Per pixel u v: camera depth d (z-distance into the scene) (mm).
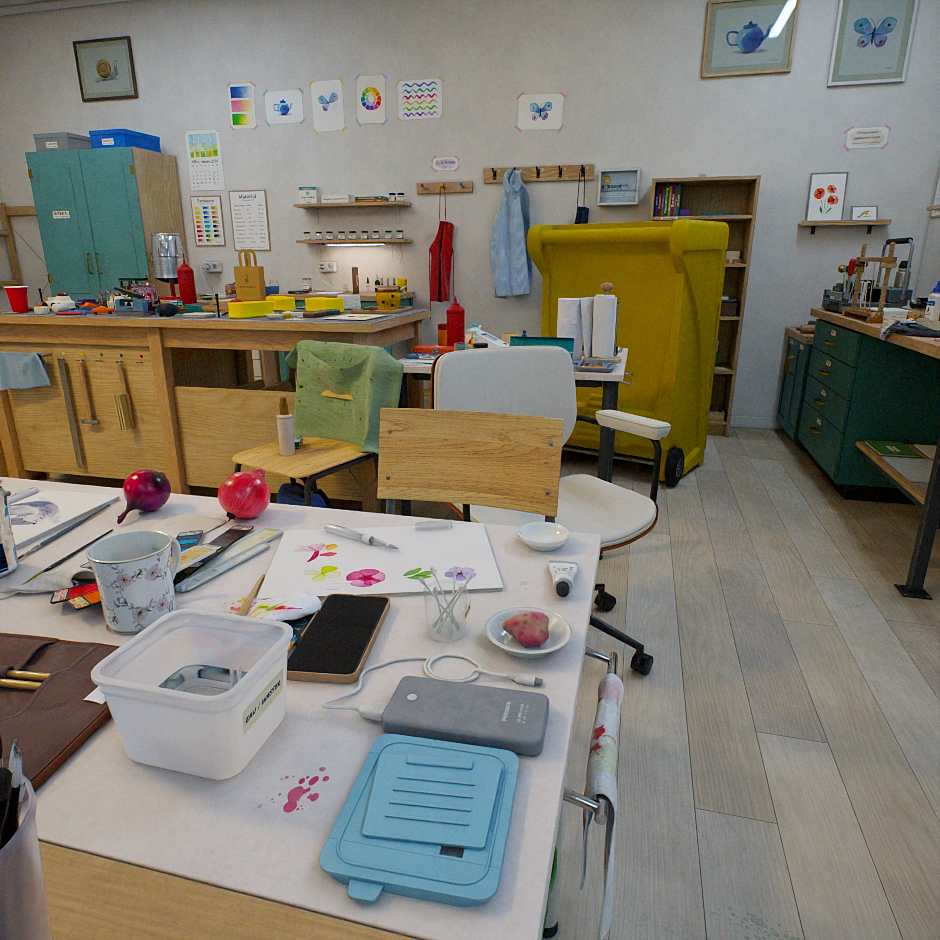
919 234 4041
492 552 918
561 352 2052
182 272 3309
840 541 2760
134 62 4972
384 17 4442
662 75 4136
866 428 3113
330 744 555
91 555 717
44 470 3242
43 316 2888
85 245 4984
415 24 4407
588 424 3542
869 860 1298
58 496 1121
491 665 663
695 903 1212
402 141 4650
